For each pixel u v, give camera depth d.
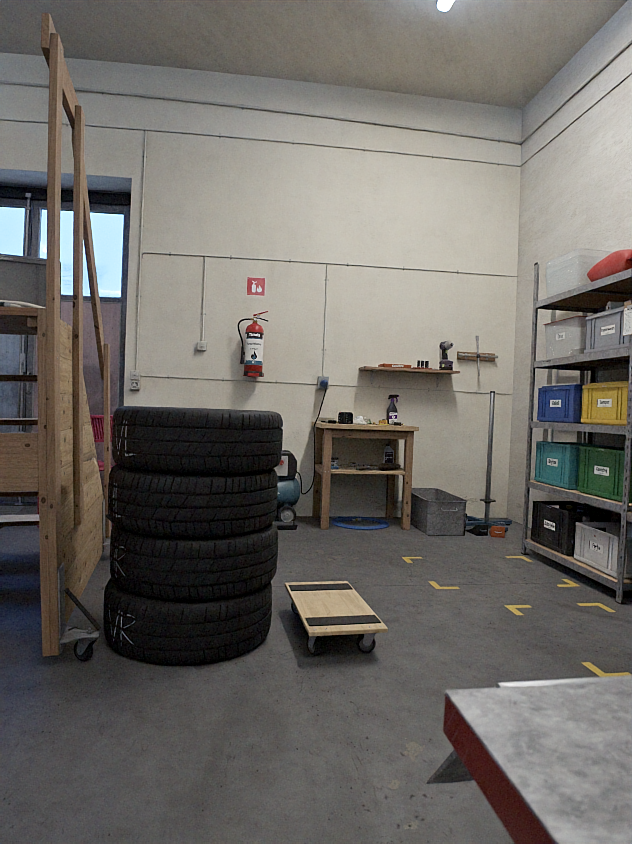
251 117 4.646
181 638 1.927
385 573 3.188
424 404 4.933
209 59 4.423
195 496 1.922
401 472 4.375
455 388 4.968
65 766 1.368
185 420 1.903
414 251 4.876
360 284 4.820
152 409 1.938
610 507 2.871
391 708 1.720
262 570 2.095
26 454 1.835
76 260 2.289
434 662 2.055
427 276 4.900
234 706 1.698
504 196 4.975
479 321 4.979
